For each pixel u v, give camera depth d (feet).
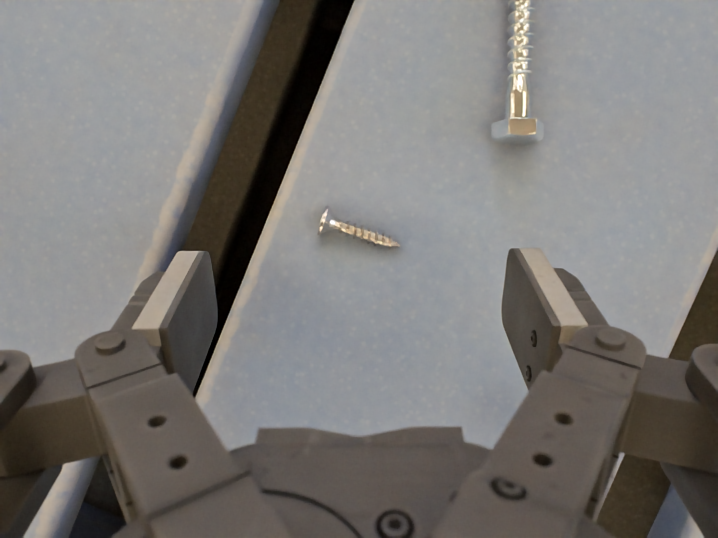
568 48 0.592
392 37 0.599
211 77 0.608
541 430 0.268
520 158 0.599
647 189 0.595
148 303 0.407
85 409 0.349
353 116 0.604
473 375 0.610
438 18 0.596
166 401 0.288
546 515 0.218
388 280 0.610
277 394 0.620
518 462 0.251
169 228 0.621
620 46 0.590
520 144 0.592
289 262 0.613
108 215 0.619
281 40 1.064
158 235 0.618
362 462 0.279
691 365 0.341
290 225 0.611
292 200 0.610
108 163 0.616
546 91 0.595
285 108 1.096
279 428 0.304
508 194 0.601
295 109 1.531
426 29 0.597
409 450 0.285
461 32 0.596
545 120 0.596
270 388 0.620
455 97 0.599
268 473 0.274
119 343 0.351
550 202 0.599
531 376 0.425
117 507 1.115
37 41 0.614
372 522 0.250
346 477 0.271
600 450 0.257
